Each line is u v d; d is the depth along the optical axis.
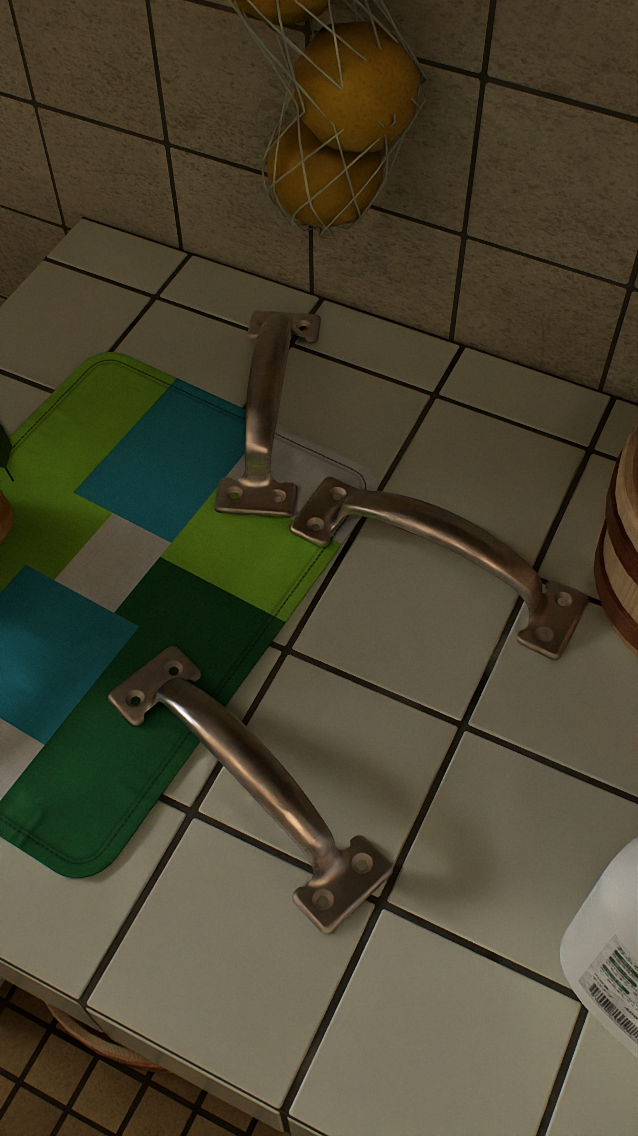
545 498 0.637
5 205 0.811
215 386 0.687
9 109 0.731
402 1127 0.458
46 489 0.641
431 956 0.496
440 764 0.548
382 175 0.598
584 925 0.443
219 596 0.600
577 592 0.598
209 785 0.543
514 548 0.618
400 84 0.523
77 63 0.673
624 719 0.560
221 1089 0.489
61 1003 0.520
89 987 0.491
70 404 0.677
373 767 0.546
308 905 0.506
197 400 0.678
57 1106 0.937
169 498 0.637
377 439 0.662
